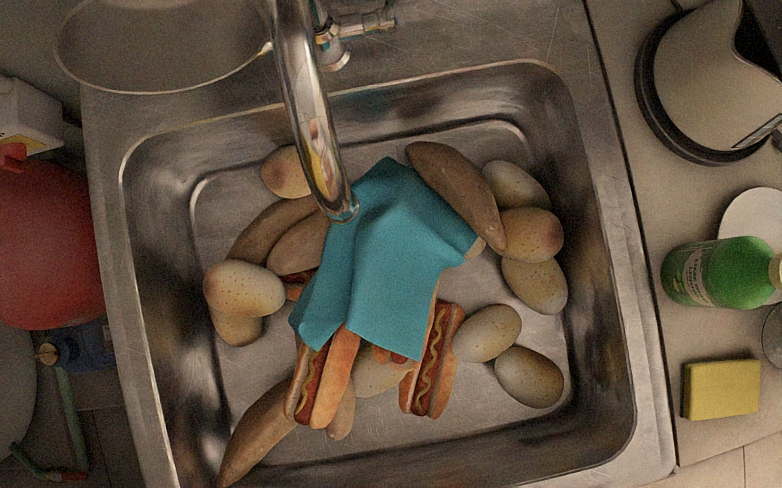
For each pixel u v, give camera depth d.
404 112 0.795
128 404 0.666
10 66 0.640
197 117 0.688
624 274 0.672
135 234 0.701
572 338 0.851
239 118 0.700
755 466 1.526
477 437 0.846
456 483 0.697
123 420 1.553
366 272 0.746
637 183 0.698
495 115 0.876
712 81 0.566
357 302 0.734
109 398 1.438
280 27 0.328
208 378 0.829
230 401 0.867
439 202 0.853
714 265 0.553
